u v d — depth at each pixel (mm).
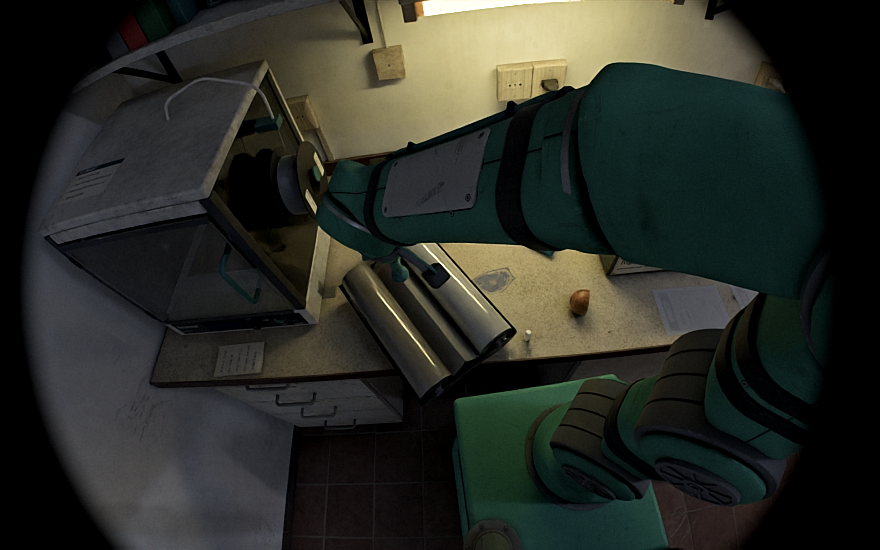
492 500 553
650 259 145
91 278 691
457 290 713
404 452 1497
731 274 125
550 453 490
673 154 111
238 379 784
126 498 691
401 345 685
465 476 580
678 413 219
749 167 98
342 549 1328
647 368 986
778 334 141
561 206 147
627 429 298
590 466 367
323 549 1335
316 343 806
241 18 512
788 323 138
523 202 166
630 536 496
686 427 209
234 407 1155
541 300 788
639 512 511
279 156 673
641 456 295
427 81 872
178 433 895
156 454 809
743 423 177
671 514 1233
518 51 810
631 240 139
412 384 671
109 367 715
